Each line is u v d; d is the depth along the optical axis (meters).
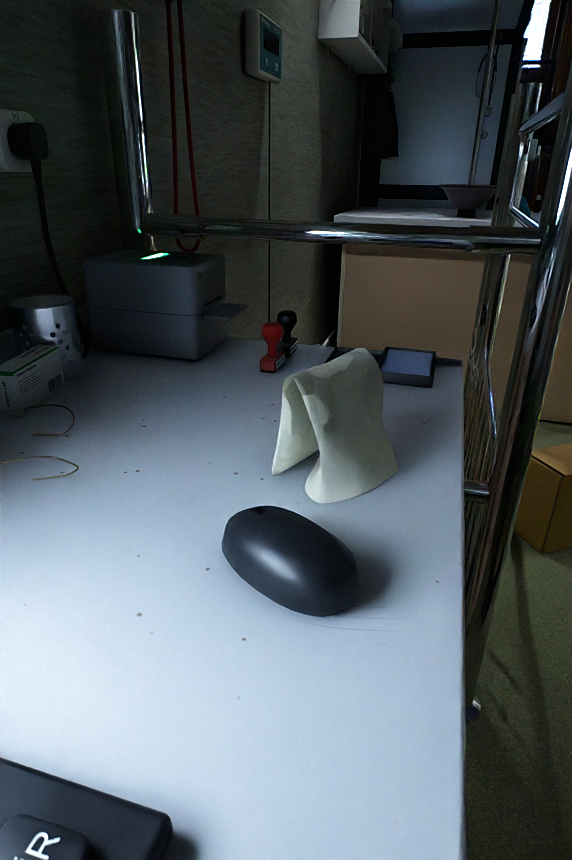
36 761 0.253
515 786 1.017
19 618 0.332
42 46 0.735
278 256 1.874
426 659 0.308
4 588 0.355
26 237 0.753
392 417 0.604
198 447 0.535
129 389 0.671
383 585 0.362
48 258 0.800
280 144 1.737
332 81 2.270
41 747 0.259
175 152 1.059
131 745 0.260
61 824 0.216
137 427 0.574
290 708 0.279
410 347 2.507
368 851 0.221
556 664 1.268
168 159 1.089
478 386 1.710
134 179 0.876
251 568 0.349
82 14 0.800
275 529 0.355
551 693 1.198
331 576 0.329
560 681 1.226
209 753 0.257
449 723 0.272
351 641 0.319
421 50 2.904
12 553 0.387
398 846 0.223
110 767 0.251
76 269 0.863
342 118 2.542
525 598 1.462
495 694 1.194
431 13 2.828
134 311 0.751
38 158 0.656
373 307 2.480
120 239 0.967
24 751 0.257
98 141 0.873
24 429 0.567
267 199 1.688
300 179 2.007
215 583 0.361
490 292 1.596
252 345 0.840
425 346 2.486
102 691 0.287
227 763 0.253
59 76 0.772
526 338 0.810
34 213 0.761
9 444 0.536
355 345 2.577
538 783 1.022
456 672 0.300
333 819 0.232
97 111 0.861
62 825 0.215
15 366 0.584
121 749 0.258
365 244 0.833
